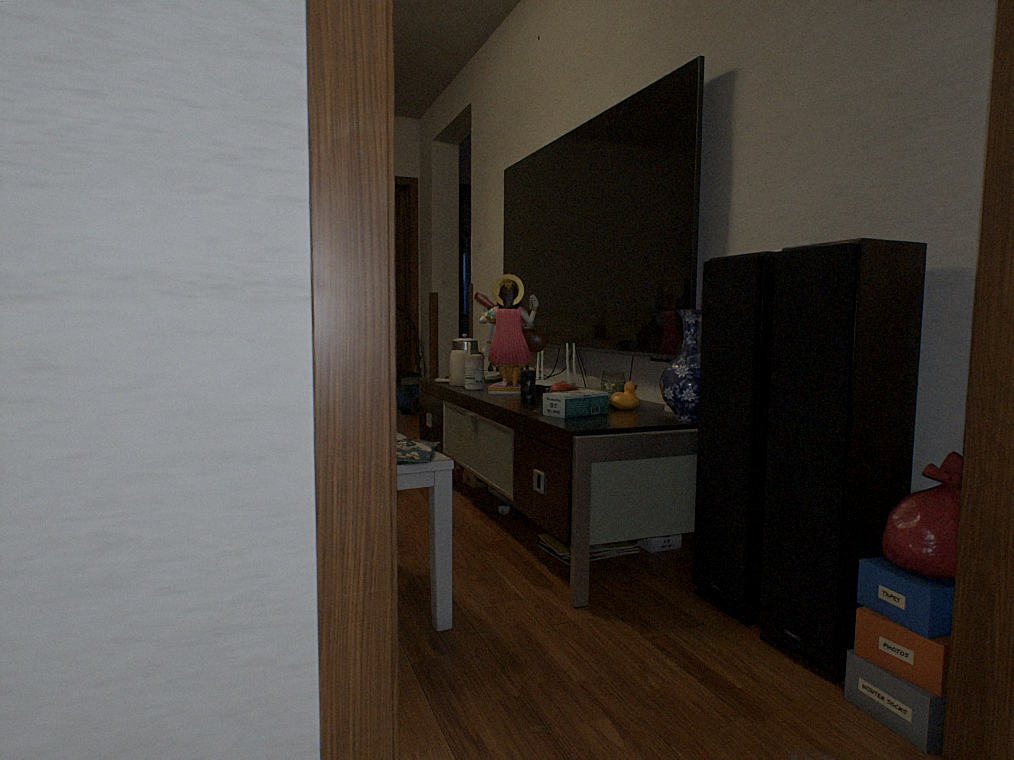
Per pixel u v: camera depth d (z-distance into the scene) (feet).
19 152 1.628
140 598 1.818
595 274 9.217
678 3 7.841
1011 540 3.530
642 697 4.644
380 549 2.026
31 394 1.683
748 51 6.780
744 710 4.499
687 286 7.294
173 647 1.860
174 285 1.778
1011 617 3.540
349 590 2.003
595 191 9.155
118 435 1.762
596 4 9.646
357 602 2.015
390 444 2.011
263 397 1.886
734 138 7.007
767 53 6.536
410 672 4.948
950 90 4.856
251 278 1.846
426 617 5.865
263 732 1.972
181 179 1.762
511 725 4.310
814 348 4.833
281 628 1.963
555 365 10.735
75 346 1.708
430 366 18.932
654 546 7.569
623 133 8.440
